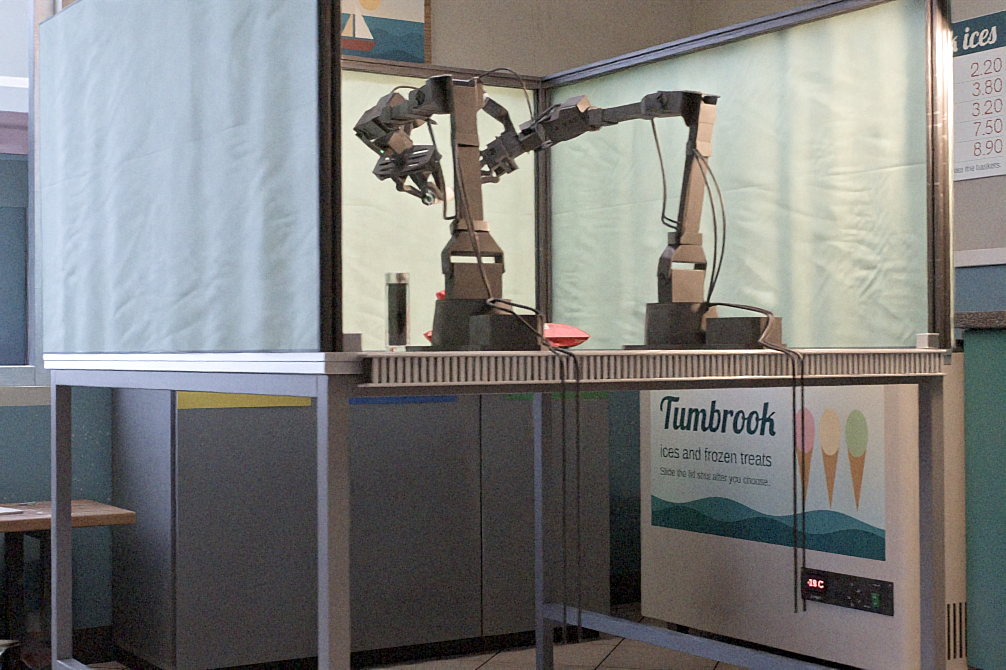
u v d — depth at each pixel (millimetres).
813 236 3035
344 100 3515
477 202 2445
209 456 3782
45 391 4069
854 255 2944
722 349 2536
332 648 2067
